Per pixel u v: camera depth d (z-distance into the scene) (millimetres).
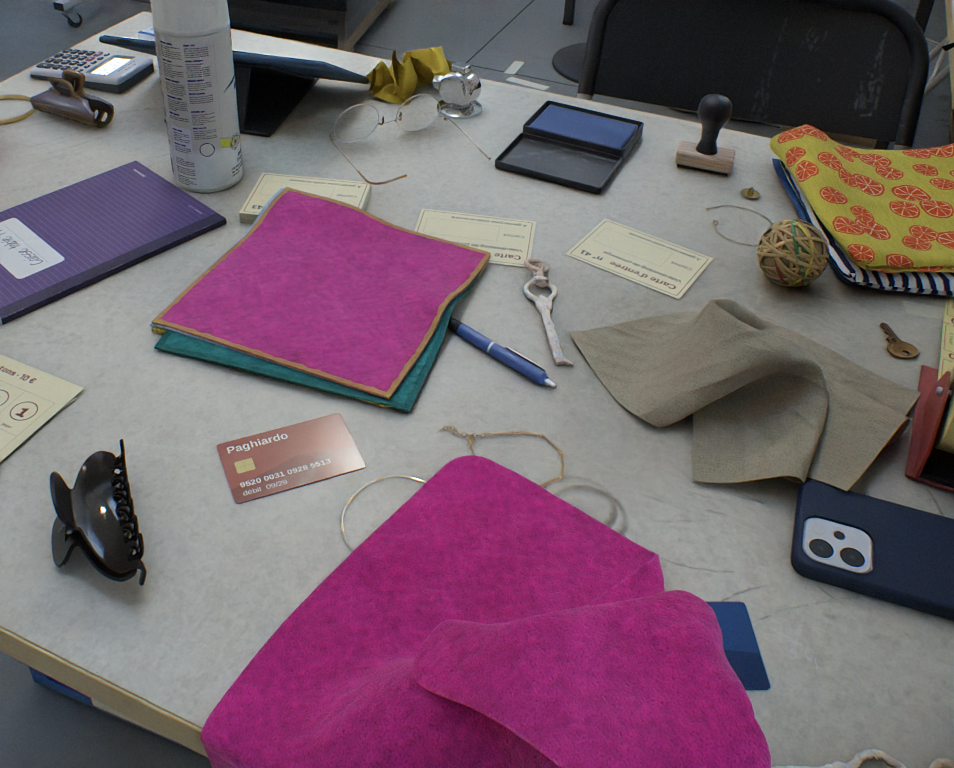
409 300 732
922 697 481
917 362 706
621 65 1386
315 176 919
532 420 648
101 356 693
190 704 473
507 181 919
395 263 783
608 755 372
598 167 940
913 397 665
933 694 482
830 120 1324
